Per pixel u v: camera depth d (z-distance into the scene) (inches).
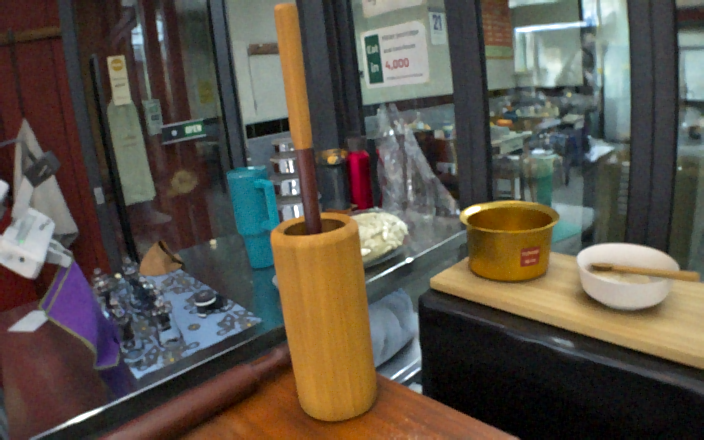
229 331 32.56
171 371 27.97
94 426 24.02
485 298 26.42
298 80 18.29
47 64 71.28
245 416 22.64
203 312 34.68
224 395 22.70
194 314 35.82
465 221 29.12
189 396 21.88
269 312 35.04
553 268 28.41
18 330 35.17
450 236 46.82
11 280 68.48
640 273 21.62
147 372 27.91
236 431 21.52
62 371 28.45
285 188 54.49
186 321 34.72
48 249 25.34
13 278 68.70
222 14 89.65
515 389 24.52
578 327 21.90
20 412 23.75
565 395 21.80
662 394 17.56
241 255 48.75
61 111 74.98
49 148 74.41
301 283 19.39
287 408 23.04
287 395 24.15
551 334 22.52
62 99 74.47
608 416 19.98
